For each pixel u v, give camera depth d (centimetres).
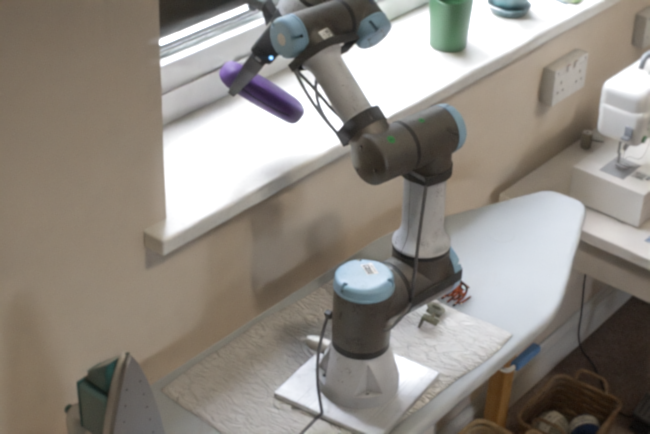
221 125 217.8
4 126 159.4
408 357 203.4
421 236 187.3
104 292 187.0
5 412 179.3
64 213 174.1
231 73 200.1
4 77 156.3
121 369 159.6
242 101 225.9
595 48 291.5
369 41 184.8
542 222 240.1
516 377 324.2
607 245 259.9
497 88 260.4
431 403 193.9
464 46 247.7
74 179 173.1
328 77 176.8
